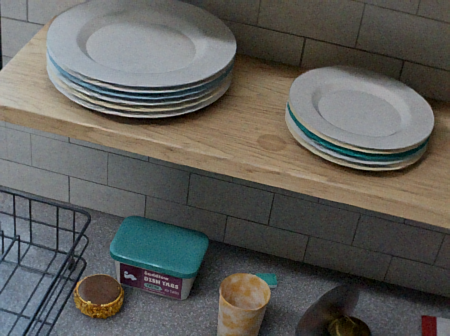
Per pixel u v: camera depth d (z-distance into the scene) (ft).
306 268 4.587
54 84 3.348
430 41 3.631
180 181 4.485
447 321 4.335
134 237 4.221
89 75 3.158
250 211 4.494
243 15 3.784
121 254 4.098
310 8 3.680
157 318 4.144
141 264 4.087
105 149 4.476
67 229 4.243
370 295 4.469
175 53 3.489
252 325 3.853
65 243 4.505
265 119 3.456
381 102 3.453
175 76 3.243
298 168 3.200
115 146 3.295
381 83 3.518
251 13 3.768
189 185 4.487
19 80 3.475
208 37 3.558
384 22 3.632
